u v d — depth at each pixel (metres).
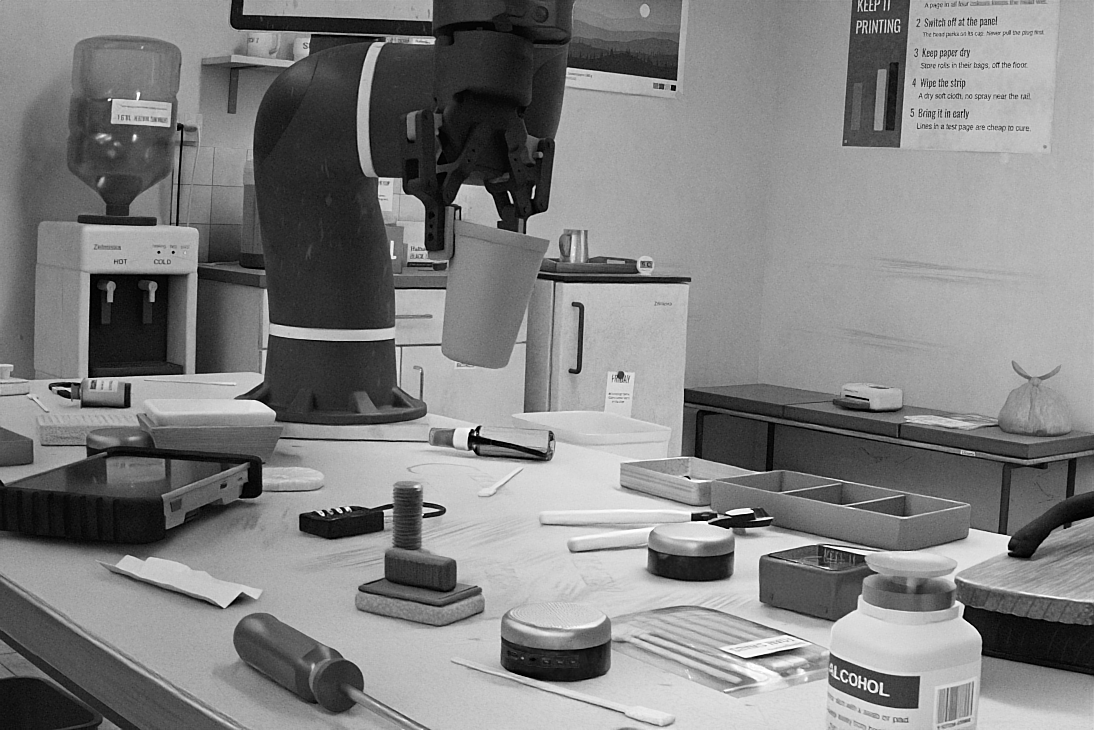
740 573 1.075
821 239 5.337
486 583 0.983
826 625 0.952
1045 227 4.814
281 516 1.120
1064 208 4.773
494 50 1.094
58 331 3.206
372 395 1.544
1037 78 4.812
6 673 2.859
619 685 0.795
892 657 0.670
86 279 3.134
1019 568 0.909
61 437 1.306
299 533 1.070
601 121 4.814
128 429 1.265
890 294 5.169
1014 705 0.814
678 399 4.468
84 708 1.542
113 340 3.305
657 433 3.819
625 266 4.416
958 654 0.685
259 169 1.473
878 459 5.215
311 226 1.488
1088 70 4.711
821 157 5.330
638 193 4.974
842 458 5.306
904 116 5.114
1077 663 0.882
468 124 1.098
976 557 1.183
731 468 1.394
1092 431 4.733
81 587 0.855
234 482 1.108
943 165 5.033
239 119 3.784
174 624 0.809
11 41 3.228
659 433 3.823
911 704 0.671
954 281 5.018
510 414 4.022
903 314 5.140
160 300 3.399
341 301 1.514
